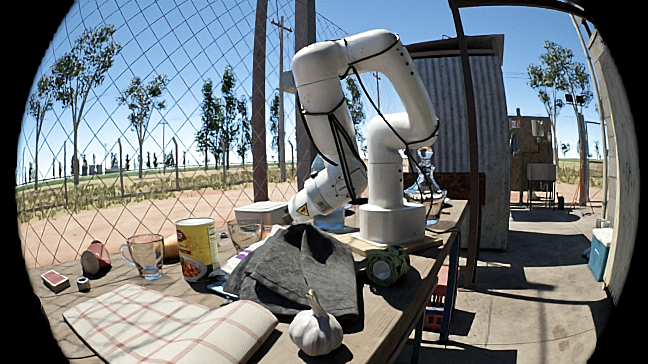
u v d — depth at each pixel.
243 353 0.260
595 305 1.083
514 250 2.714
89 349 0.196
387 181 0.673
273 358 0.279
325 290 0.375
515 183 5.225
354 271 0.465
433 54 2.918
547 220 3.778
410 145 0.638
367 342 0.310
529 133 4.967
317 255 0.458
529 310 1.468
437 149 3.000
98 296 0.351
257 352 0.289
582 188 4.388
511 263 2.370
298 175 1.547
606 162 1.896
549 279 1.818
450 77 2.853
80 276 0.407
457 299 1.880
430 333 1.501
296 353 0.291
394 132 0.619
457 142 2.892
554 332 1.099
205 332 0.267
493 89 2.637
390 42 0.490
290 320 0.369
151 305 0.344
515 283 1.933
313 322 0.286
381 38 0.489
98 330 0.238
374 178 0.687
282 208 0.934
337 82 0.526
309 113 0.529
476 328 1.449
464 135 2.847
